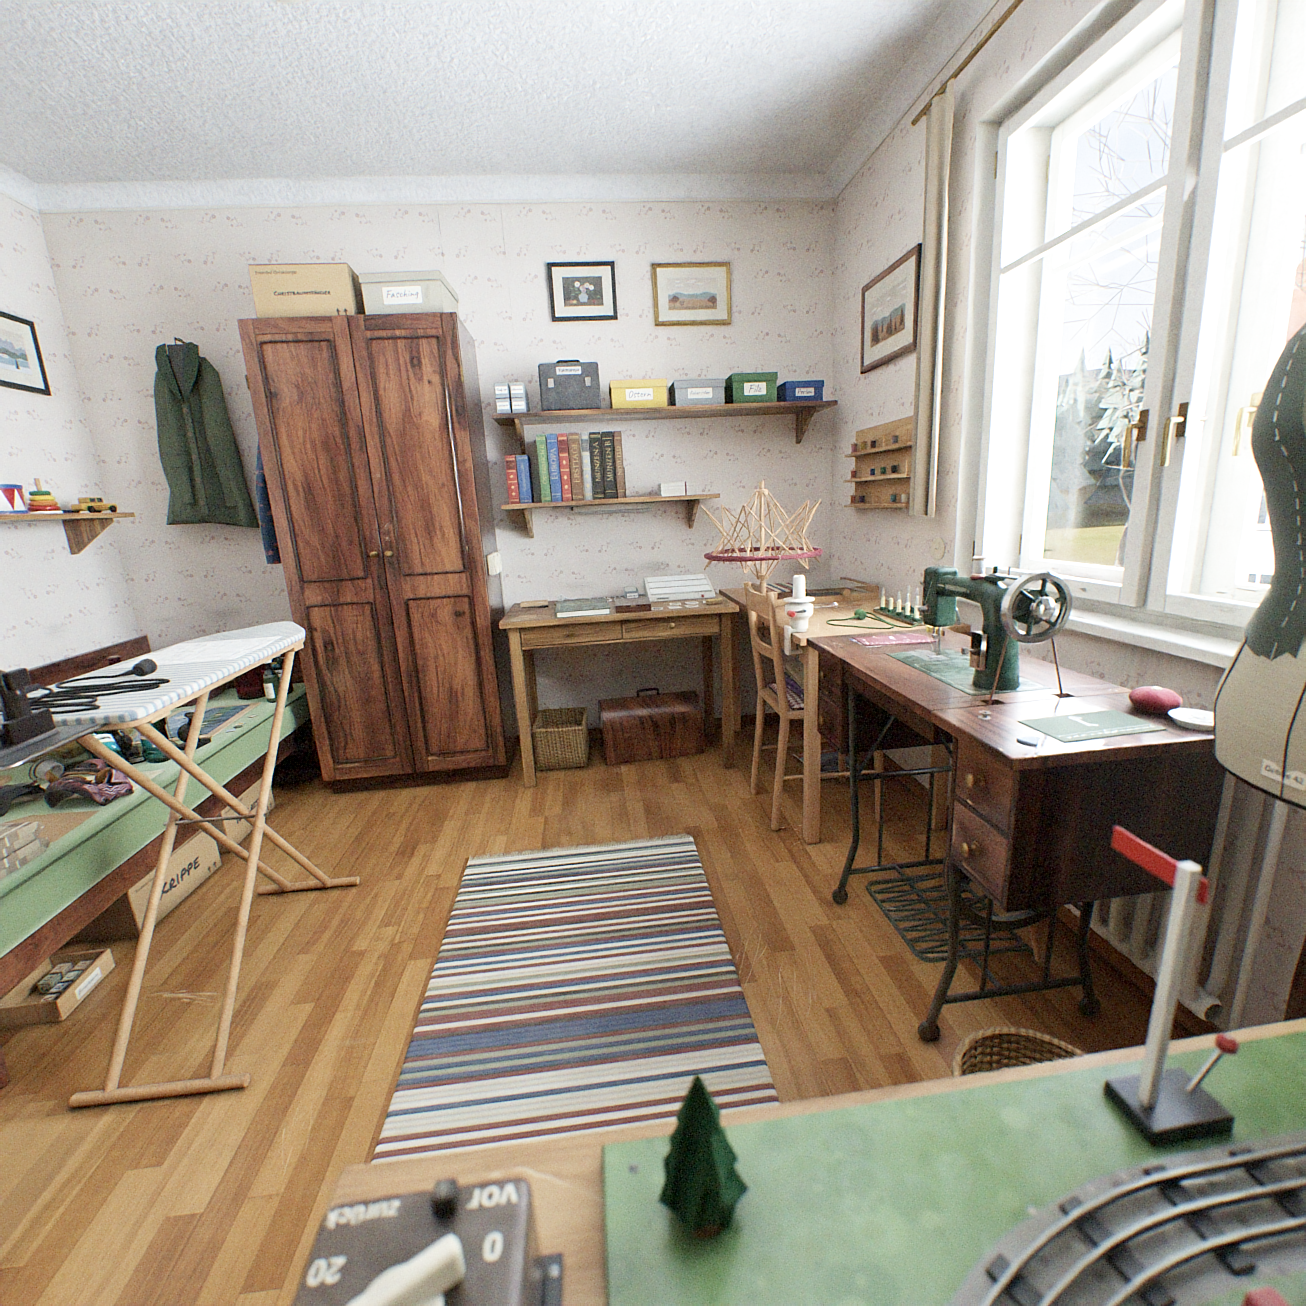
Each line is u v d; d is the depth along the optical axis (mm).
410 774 2792
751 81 2086
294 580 2501
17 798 1803
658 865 2081
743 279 2853
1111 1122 406
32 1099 1323
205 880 2138
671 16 1783
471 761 2757
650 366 2895
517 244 2719
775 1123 420
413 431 2428
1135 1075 425
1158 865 391
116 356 2644
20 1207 1104
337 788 2770
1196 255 1254
